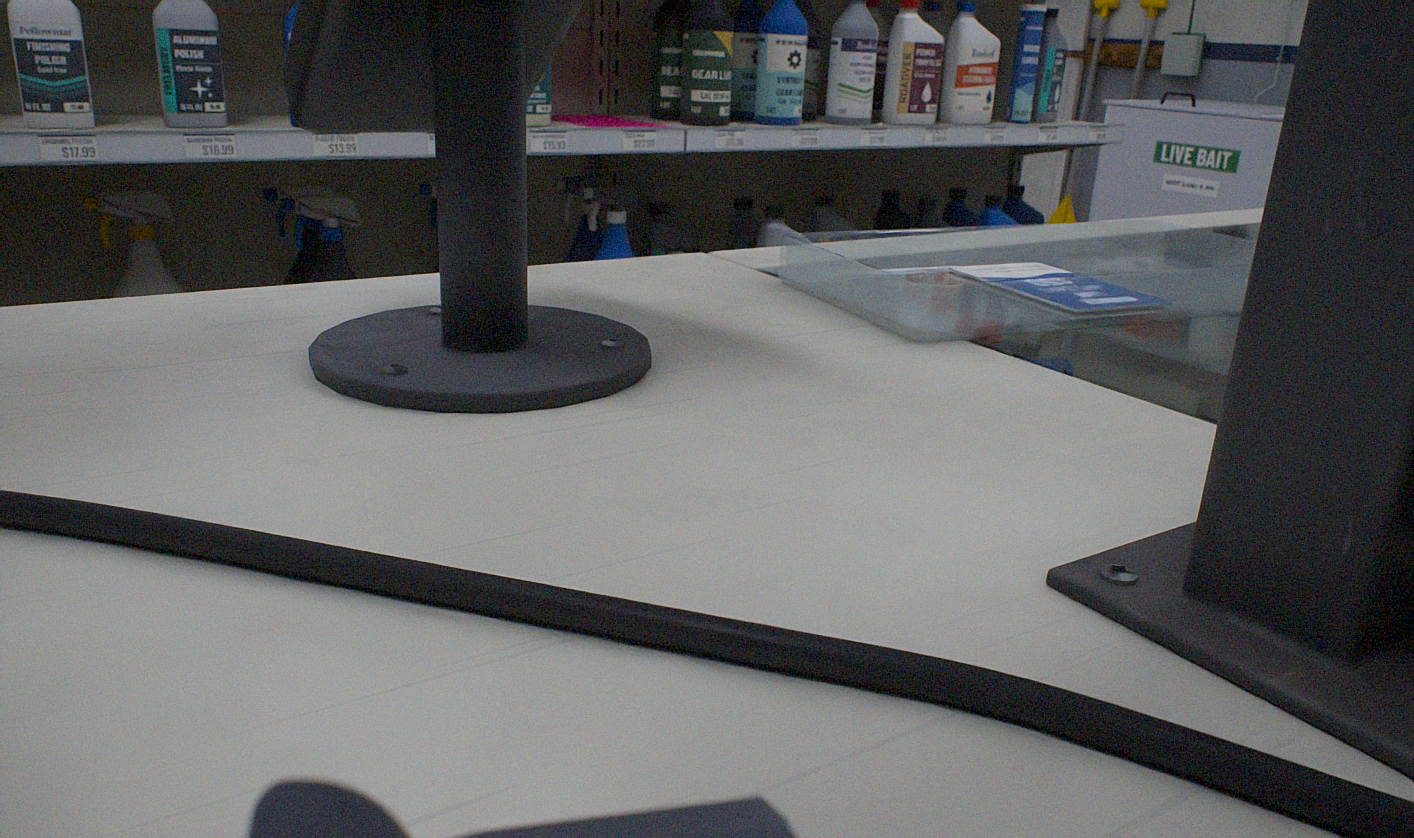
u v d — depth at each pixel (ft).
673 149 5.981
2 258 5.203
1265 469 0.661
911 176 8.230
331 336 1.178
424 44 1.126
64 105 4.548
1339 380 0.617
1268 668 0.640
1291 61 12.462
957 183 8.516
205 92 4.823
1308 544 0.645
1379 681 0.632
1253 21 12.753
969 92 7.309
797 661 0.625
